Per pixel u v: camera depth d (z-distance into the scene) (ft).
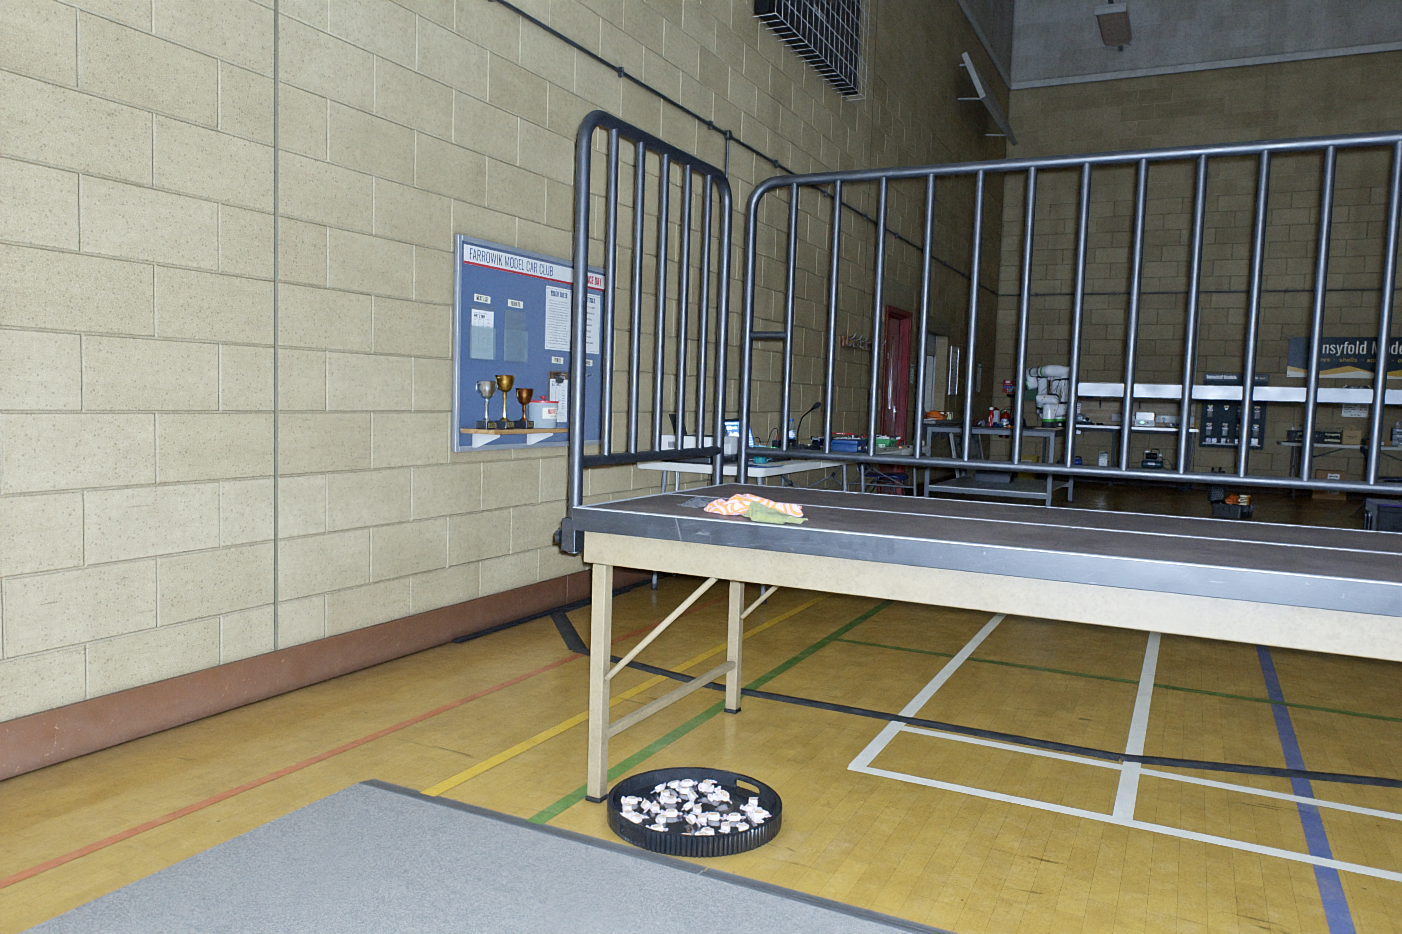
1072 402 9.906
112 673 9.829
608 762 9.826
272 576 11.481
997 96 47.632
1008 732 11.116
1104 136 48.282
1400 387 43.544
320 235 11.792
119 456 9.755
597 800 8.835
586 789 9.133
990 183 47.442
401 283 13.031
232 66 10.600
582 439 8.777
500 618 15.271
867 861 7.892
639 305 9.559
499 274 14.746
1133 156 9.529
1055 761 10.254
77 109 9.184
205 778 9.112
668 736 10.620
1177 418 47.308
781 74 23.926
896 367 35.798
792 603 17.735
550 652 13.886
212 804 8.559
